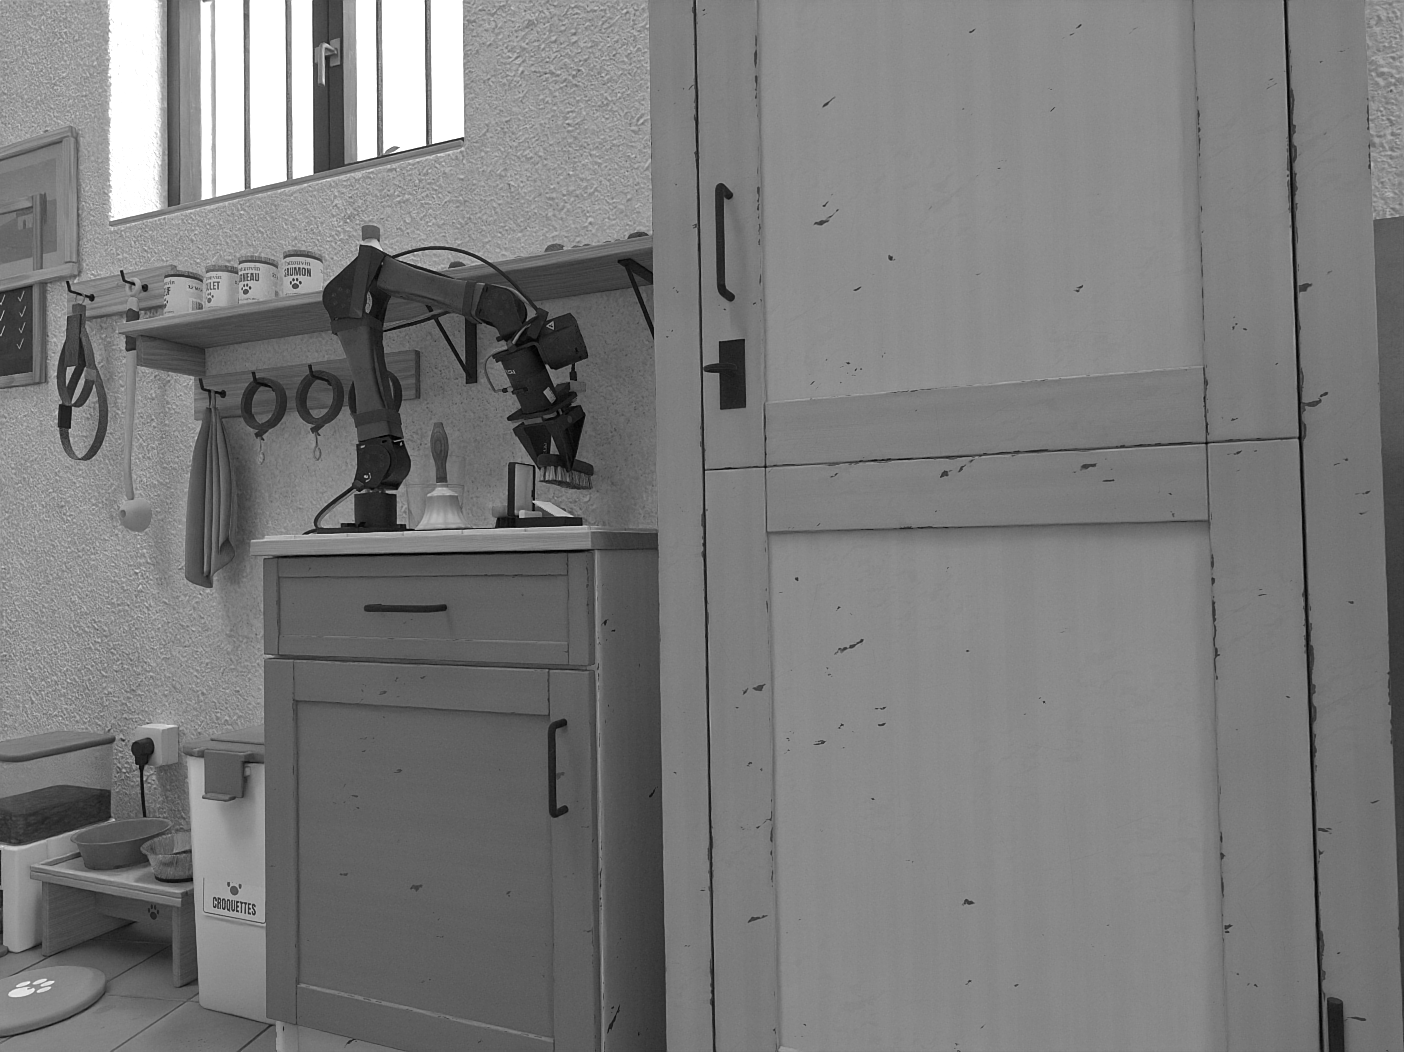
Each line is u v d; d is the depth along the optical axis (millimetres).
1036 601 931
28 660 2206
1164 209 891
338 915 1302
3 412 2258
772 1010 1023
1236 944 851
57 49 2200
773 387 1043
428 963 1240
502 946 1195
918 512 971
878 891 988
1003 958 938
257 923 1490
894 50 996
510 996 1189
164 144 2259
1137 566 896
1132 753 895
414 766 1254
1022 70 944
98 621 2111
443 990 1230
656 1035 1292
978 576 953
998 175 952
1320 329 835
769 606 1040
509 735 1196
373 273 1421
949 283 969
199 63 2306
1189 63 885
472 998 1212
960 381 963
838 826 1006
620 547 1208
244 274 1771
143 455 2062
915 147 985
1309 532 836
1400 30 1172
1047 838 923
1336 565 828
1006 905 937
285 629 1347
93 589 2119
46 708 2177
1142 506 888
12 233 2240
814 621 1020
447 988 1227
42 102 2219
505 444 1688
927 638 972
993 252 952
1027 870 930
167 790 2015
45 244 2190
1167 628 885
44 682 2182
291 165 2256
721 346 1058
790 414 1027
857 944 996
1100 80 915
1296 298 848
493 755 1205
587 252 1427
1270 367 848
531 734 1183
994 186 953
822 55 1027
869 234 1003
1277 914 839
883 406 987
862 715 998
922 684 973
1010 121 948
